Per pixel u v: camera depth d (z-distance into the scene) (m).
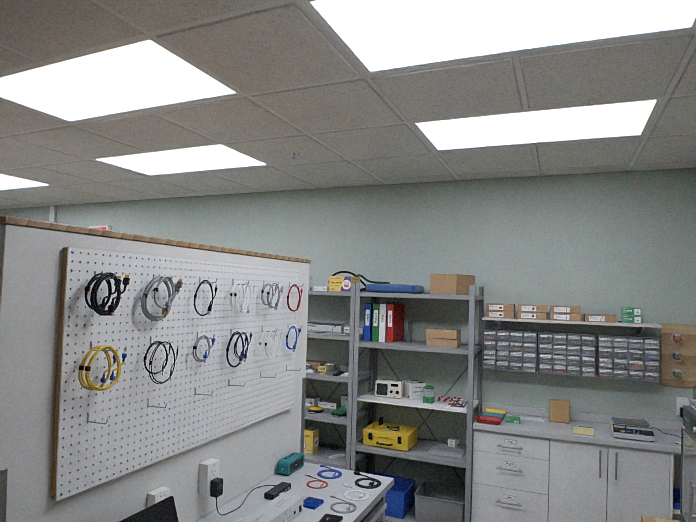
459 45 1.822
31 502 1.263
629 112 2.412
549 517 3.198
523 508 3.265
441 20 1.655
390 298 4.160
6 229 1.211
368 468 4.131
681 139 2.756
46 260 1.310
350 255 4.329
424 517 3.550
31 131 2.976
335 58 1.937
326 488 2.214
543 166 3.464
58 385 1.328
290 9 1.598
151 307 1.625
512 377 3.740
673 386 3.323
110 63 2.039
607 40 1.731
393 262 4.171
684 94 2.142
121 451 1.508
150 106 2.536
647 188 3.467
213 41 1.822
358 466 4.170
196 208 5.028
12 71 2.113
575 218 3.641
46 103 2.511
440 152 3.229
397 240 4.170
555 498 3.193
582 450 3.152
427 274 4.051
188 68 2.078
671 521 2.013
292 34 1.760
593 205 3.599
